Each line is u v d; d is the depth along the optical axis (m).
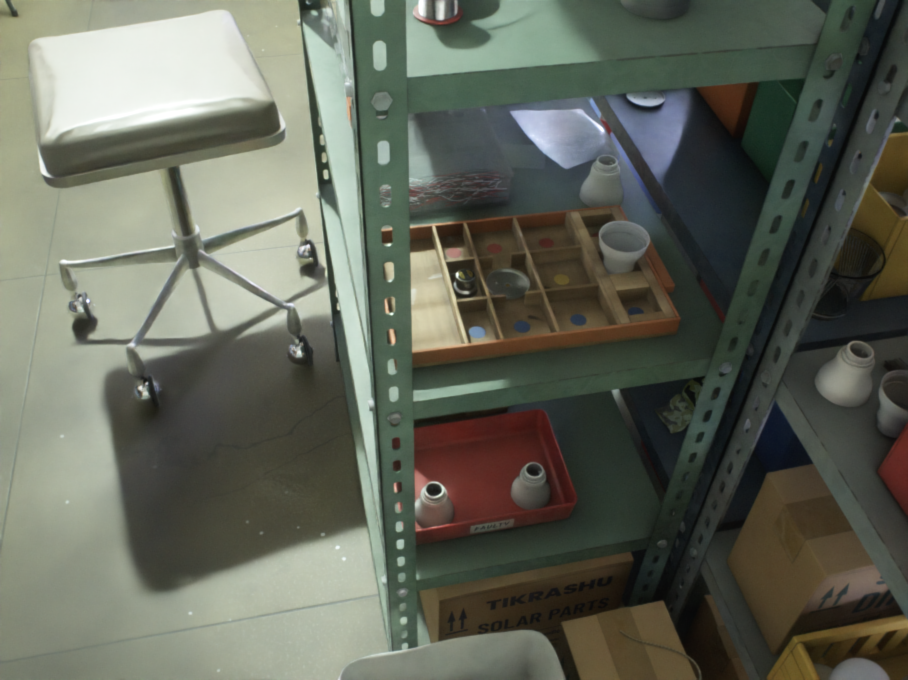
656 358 0.935
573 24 0.692
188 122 1.579
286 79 2.957
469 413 1.329
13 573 1.654
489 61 0.647
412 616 1.203
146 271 2.262
